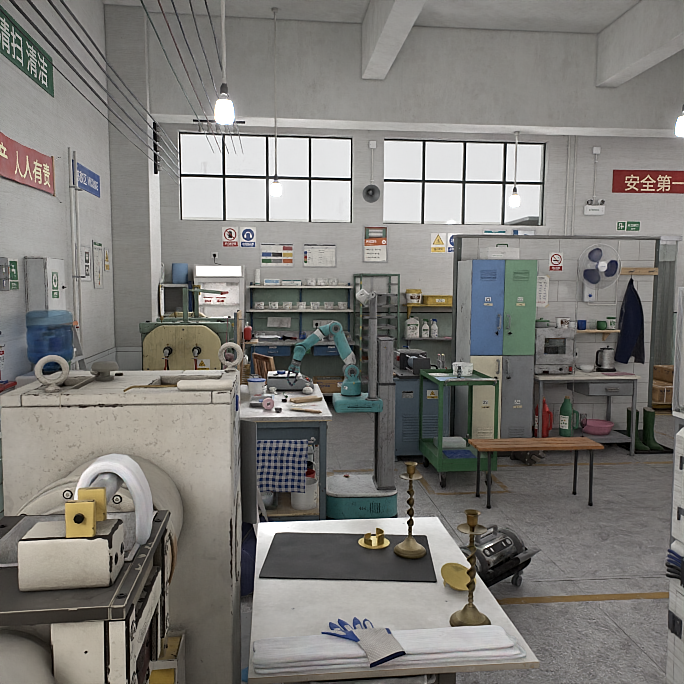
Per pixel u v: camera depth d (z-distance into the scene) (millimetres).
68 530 919
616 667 2643
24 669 853
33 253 4386
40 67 4538
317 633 1535
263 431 3695
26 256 4219
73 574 921
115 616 881
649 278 6280
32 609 873
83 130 5566
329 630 1473
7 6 4018
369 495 4012
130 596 915
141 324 5399
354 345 8426
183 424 1605
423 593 1735
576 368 6282
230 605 1660
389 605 1669
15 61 4103
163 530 1186
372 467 5460
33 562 914
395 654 1386
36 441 1571
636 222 8720
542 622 2980
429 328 8545
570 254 6174
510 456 5624
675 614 1916
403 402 5582
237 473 1843
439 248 8462
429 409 5612
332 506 4022
